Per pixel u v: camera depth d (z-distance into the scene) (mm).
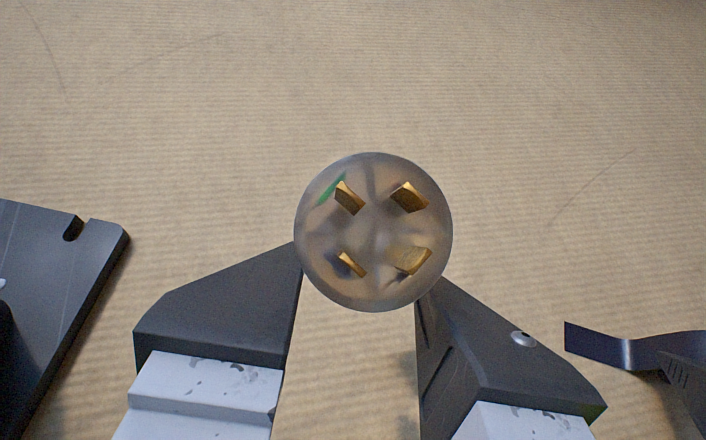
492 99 302
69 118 235
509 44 343
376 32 323
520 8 376
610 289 231
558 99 314
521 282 224
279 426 170
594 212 259
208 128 247
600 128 304
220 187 227
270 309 73
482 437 64
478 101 299
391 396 183
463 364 75
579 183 271
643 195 274
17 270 178
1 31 263
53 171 216
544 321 214
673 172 290
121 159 226
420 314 109
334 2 336
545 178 268
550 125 297
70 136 229
